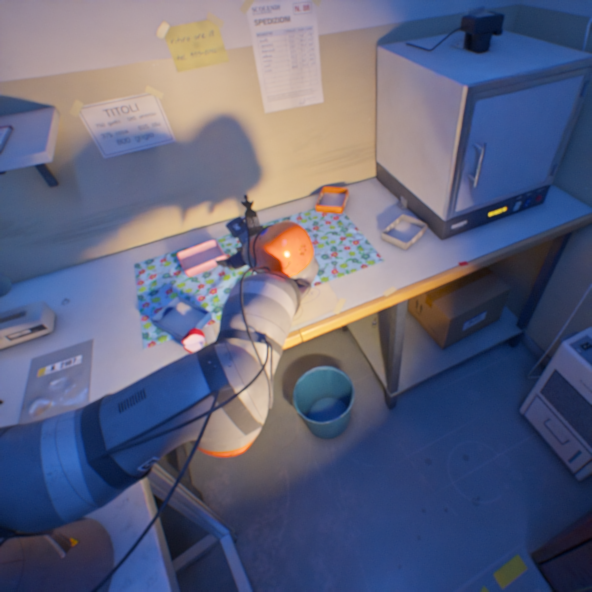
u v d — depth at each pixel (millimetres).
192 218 1358
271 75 1168
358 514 1498
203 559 1412
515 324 1926
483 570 1360
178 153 1195
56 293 1170
